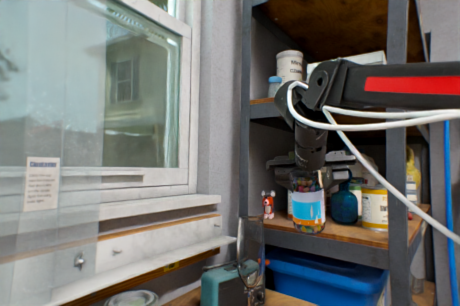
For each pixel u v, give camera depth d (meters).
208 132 0.939
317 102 0.483
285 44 1.279
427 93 0.361
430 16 1.769
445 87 0.348
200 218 0.844
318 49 1.447
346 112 0.428
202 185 0.941
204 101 0.956
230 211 1.022
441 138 1.702
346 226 0.919
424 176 1.709
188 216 0.851
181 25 0.910
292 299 0.815
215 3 0.970
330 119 0.459
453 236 0.346
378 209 0.877
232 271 0.709
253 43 1.166
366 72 0.425
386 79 0.402
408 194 1.266
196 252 0.734
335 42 1.369
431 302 1.417
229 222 1.016
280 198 1.346
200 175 0.948
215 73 0.964
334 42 1.369
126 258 0.642
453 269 1.302
